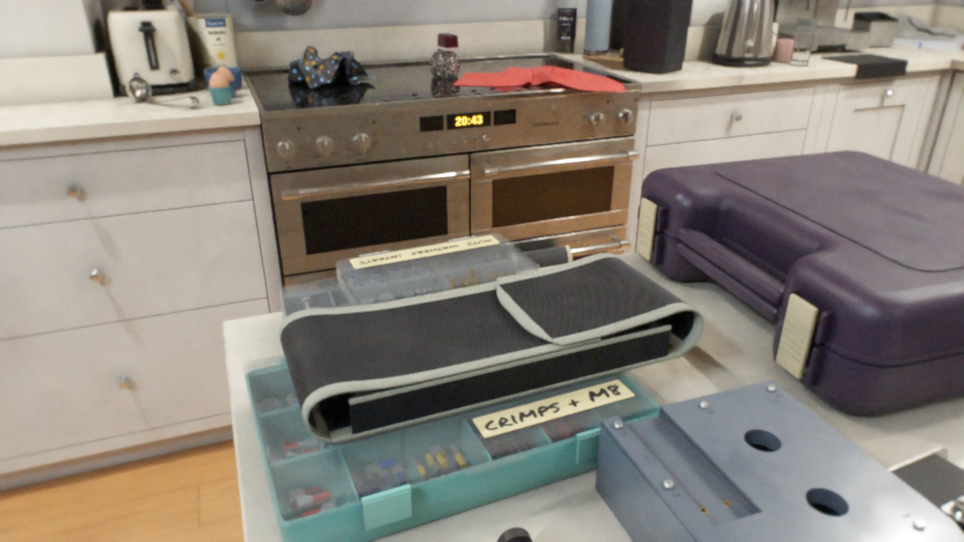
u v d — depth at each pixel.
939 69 2.302
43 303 1.578
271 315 0.706
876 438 0.533
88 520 1.681
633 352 0.534
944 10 2.918
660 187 0.761
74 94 1.632
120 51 1.638
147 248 1.612
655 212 0.751
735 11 2.064
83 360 1.663
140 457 1.875
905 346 0.516
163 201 1.583
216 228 1.651
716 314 0.709
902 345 0.515
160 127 1.496
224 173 1.607
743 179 0.756
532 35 2.350
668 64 1.979
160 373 1.747
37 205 1.493
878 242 0.599
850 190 0.723
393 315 0.550
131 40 1.632
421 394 0.471
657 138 2.005
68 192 1.479
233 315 1.755
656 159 2.034
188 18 1.864
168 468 1.847
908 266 0.555
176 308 1.694
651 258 0.777
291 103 1.646
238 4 2.010
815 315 0.540
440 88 1.816
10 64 1.563
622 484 0.443
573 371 0.517
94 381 1.694
